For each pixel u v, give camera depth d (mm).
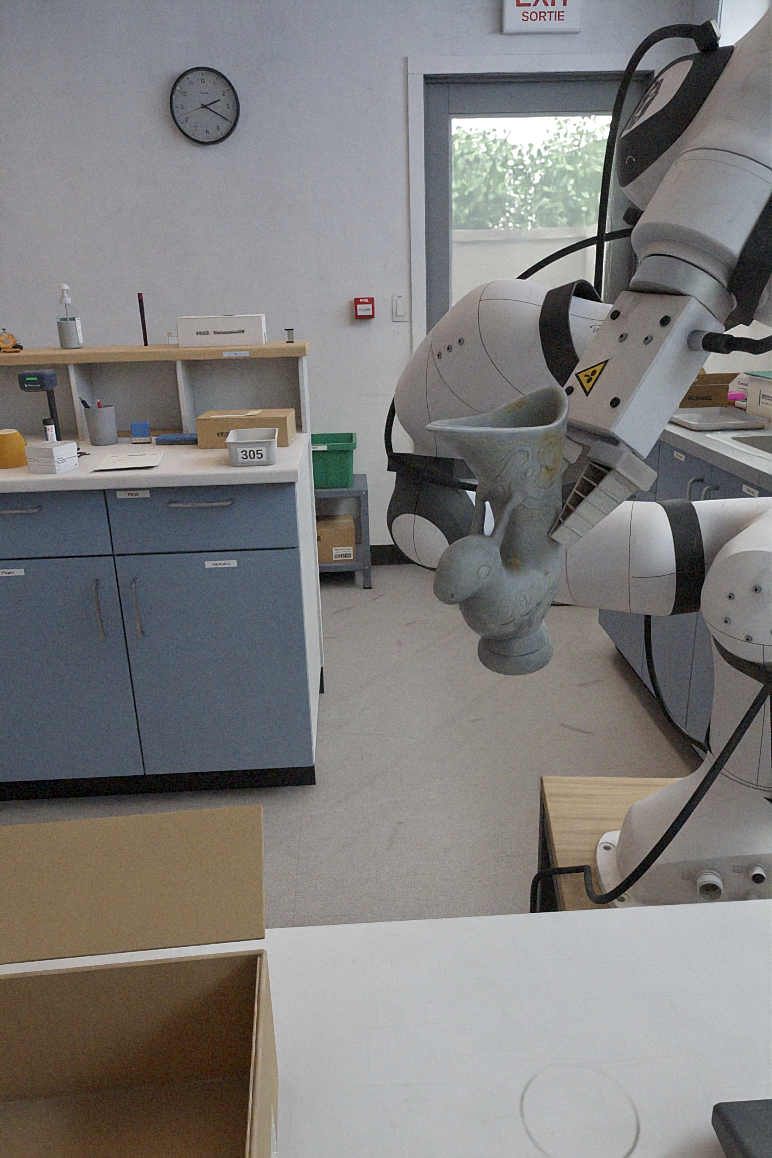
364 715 2671
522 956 525
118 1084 437
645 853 806
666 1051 457
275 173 3531
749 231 447
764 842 768
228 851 443
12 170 3474
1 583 1991
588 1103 429
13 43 3327
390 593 3739
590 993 496
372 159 3533
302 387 2332
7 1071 427
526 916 558
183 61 3378
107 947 417
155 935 420
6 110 3402
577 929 546
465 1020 480
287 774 2285
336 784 2301
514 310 698
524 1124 420
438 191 3658
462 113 3572
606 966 515
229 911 428
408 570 4039
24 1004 414
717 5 3168
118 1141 412
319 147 3507
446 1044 465
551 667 2971
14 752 2141
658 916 555
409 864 1973
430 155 3610
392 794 2249
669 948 528
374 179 3558
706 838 783
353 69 3420
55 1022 420
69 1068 430
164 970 417
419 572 4006
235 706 2131
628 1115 423
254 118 3459
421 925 553
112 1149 408
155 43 3353
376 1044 466
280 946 538
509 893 1870
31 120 3418
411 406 794
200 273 3644
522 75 3474
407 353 3802
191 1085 440
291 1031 476
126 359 2272
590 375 500
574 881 860
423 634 3285
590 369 503
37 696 2093
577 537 489
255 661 2093
